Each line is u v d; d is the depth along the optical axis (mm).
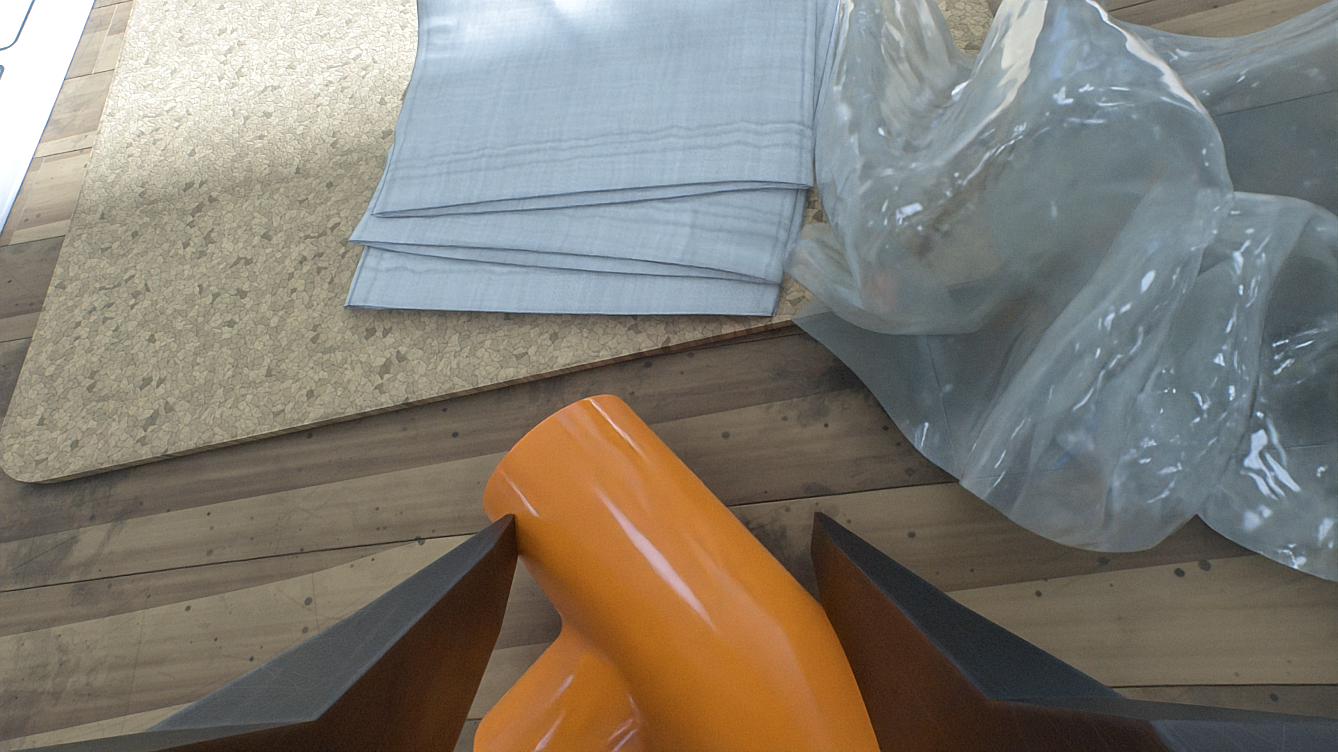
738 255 160
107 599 173
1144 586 125
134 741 53
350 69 231
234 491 178
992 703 66
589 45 197
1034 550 131
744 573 109
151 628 167
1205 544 125
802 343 159
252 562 168
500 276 176
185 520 178
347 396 177
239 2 260
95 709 162
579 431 121
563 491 114
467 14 212
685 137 175
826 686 98
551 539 113
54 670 168
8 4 296
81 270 219
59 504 188
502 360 171
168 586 171
